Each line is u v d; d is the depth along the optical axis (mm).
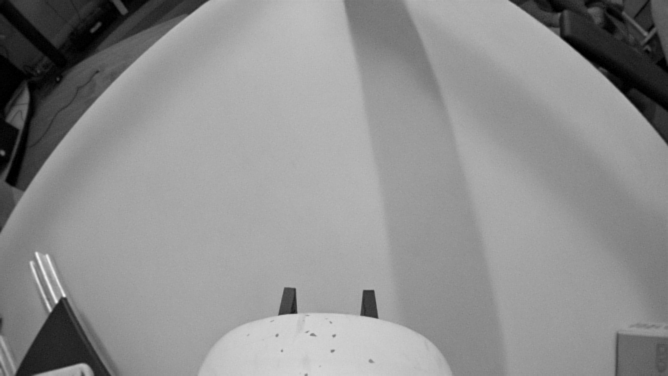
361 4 252
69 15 1194
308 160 210
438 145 210
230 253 193
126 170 214
